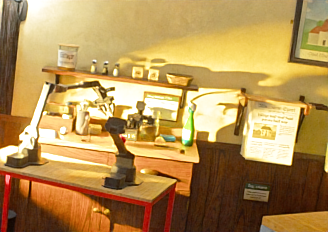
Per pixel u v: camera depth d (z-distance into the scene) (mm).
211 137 4632
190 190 4244
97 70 4559
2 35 4510
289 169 4669
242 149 4584
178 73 4563
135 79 4431
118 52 4540
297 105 4400
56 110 4601
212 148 4645
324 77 4568
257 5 4492
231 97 4589
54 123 4398
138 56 4545
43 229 4268
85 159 4190
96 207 4239
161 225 4264
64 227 4266
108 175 3619
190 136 4451
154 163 4195
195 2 4489
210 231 4737
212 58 4547
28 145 3882
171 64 4553
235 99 4591
